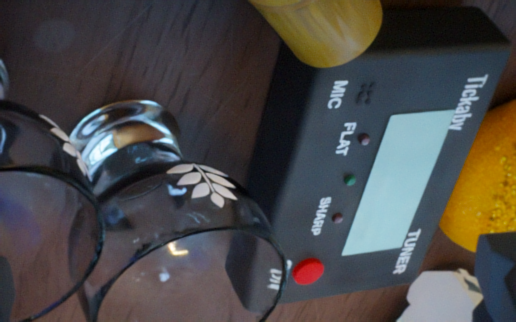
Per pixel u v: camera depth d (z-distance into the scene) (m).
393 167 0.363
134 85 0.336
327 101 0.332
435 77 0.343
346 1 0.297
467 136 0.368
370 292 0.456
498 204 0.395
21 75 0.318
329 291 0.397
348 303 0.455
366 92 0.336
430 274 0.457
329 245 0.379
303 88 0.330
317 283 0.391
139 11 0.318
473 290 0.457
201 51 0.337
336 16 0.298
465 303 0.439
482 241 0.103
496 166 0.390
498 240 0.100
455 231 0.413
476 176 0.393
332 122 0.339
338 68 0.324
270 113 0.353
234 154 0.372
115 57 0.326
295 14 0.293
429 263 0.458
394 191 0.372
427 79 0.342
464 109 0.358
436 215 0.391
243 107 0.359
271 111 0.352
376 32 0.313
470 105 0.358
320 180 0.355
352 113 0.339
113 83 0.332
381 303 0.464
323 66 0.316
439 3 0.361
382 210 0.376
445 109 0.354
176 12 0.324
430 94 0.347
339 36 0.304
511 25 0.380
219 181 0.303
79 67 0.324
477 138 0.393
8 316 0.103
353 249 0.385
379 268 0.399
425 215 0.388
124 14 0.317
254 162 0.368
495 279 0.099
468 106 0.357
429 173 0.372
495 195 0.393
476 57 0.343
